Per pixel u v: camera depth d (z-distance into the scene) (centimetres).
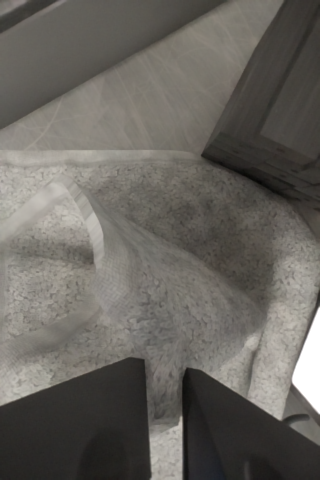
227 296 15.4
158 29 37.9
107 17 31.2
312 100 15.5
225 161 23.0
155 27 37.2
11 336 14.9
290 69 15.6
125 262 9.6
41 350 12.0
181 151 24.2
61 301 16.0
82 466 6.0
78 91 24.6
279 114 15.5
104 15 30.7
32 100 38.1
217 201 22.4
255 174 22.5
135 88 24.5
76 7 27.8
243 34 24.4
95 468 6.1
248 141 17.1
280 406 21.4
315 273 21.4
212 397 9.2
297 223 22.3
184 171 23.1
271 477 6.6
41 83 35.8
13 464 5.5
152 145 24.7
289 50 16.9
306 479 6.6
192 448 8.8
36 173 24.1
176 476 20.1
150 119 24.6
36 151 24.3
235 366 20.8
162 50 24.4
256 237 22.3
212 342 12.6
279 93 15.5
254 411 8.9
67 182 15.5
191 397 9.6
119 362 10.2
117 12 31.2
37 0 25.0
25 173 24.1
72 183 14.8
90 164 24.1
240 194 22.4
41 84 35.9
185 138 24.7
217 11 24.4
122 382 9.0
